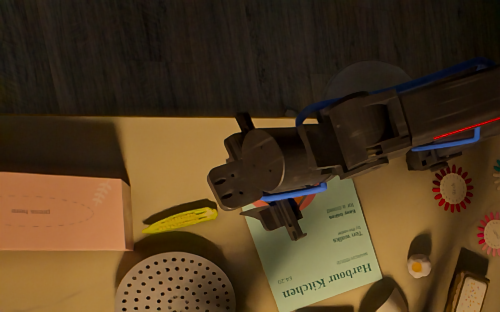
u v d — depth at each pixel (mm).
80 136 627
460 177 908
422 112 429
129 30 1281
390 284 854
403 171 853
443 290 907
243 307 737
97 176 639
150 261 648
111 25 1262
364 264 822
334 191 789
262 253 740
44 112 1206
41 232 560
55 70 1212
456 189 905
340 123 421
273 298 757
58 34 1210
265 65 1451
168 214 681
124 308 662
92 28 1243
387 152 423
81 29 1232
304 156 425
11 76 1172
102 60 1257
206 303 685
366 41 1599
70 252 629
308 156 428
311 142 424
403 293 867
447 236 905
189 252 697
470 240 930
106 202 588
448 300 914
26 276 609
